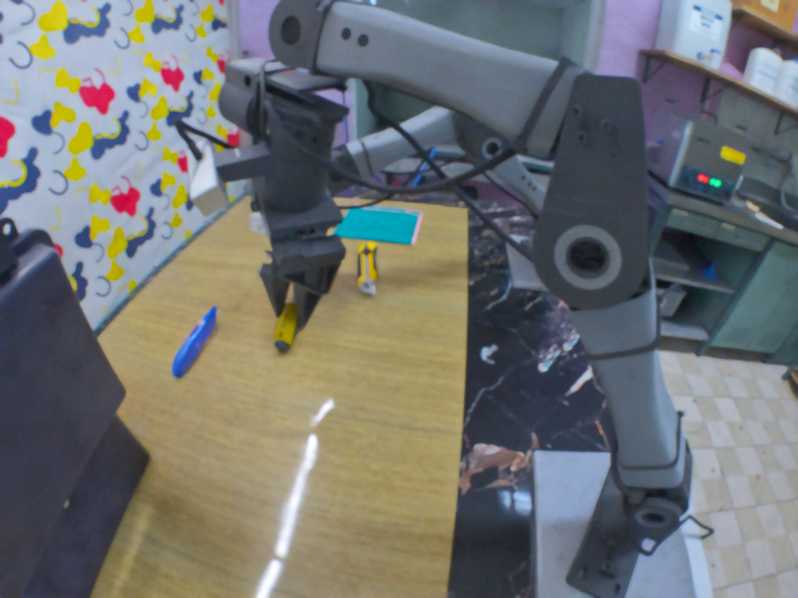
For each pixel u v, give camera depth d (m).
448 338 0.591
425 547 0.329
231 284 0.696
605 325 0.191
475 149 0.520
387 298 0.671
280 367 0.530
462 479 0.397
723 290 1.279
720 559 0.727
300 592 0.281
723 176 0.994
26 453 0.149
